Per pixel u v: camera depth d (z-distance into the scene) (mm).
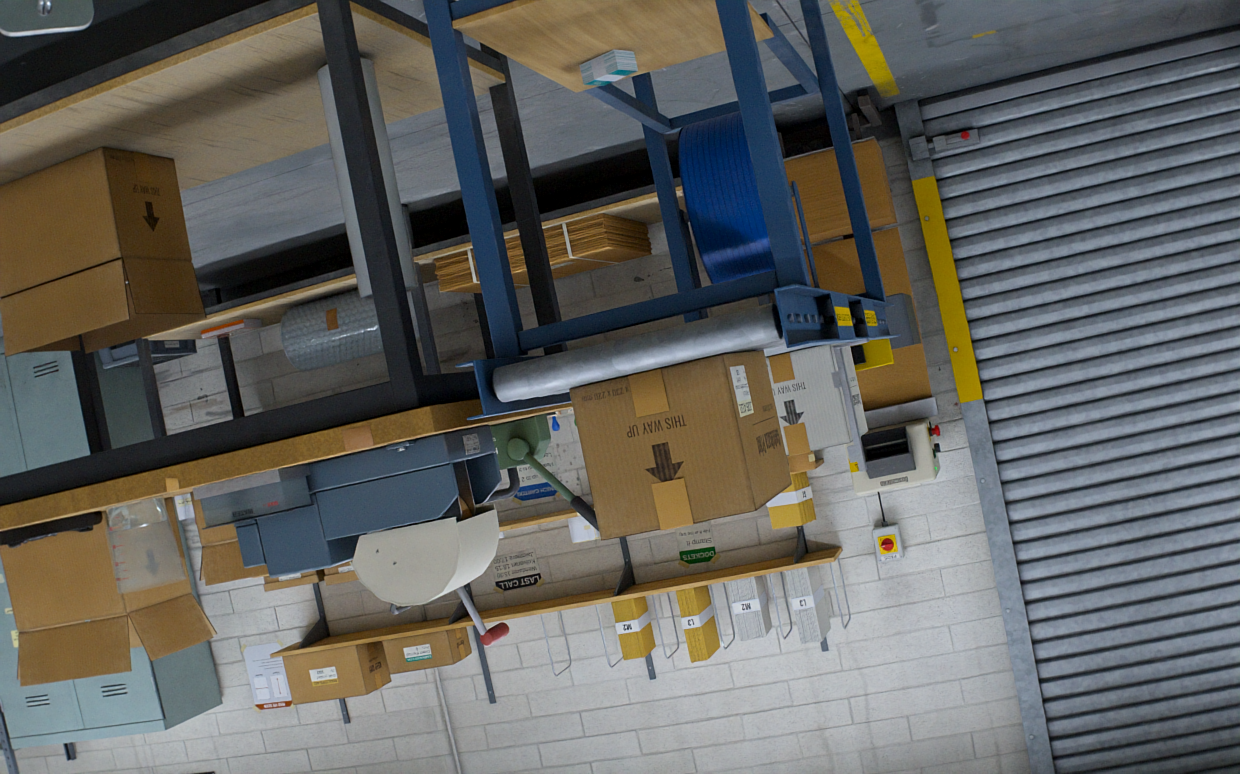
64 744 6190
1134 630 4827
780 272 1857
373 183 1955
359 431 1947
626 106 2811
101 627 2621
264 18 1995
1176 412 4748
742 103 1859
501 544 5559
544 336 1962
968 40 4109
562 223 4689
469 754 5654
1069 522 4874
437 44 1979
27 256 2443
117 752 6173
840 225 4652
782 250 1855
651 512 1858
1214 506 4727
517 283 5149
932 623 5092
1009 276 4890
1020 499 4931
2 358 5640
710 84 4010
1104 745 4877
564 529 5480
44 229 2428
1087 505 4859
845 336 2112
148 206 2486
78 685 5624
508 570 5555
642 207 4730
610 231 4691
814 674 5230
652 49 2347
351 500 2135
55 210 2418
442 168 4376
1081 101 4789
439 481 2091
